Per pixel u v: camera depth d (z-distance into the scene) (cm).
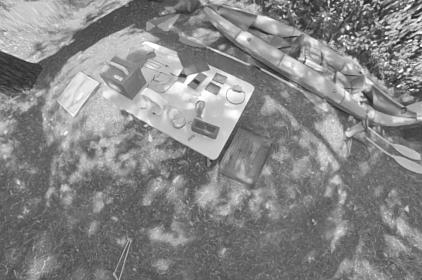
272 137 178.2
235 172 163.5
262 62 205.6
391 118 165.5
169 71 116.7
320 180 163.7
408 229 144.3
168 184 157.8
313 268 129.5
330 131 184.2
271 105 191.5
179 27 232.4
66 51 217.7
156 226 143.7
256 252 138.3
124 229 140.1
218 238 142.7
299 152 173.7
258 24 217.7
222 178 161.8
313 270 128.7
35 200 138.4
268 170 166.1
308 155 172.9
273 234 144.6
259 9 260.1
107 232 136.7
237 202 154.4
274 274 129.2
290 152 173.3
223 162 166.4
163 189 155.6
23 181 144.4
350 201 154.9
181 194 155.3
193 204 152.7
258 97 194.3
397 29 164.0
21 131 165.9
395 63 187.7
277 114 187.9
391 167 170.5
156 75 113.9
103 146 166.5
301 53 199.0
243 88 114.1
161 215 147.6
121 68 88.1
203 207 151.6
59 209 137.9
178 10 238.2
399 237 141.2
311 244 139.7
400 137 188.0
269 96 195.2
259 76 205.0
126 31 229.6
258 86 199.6
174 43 219.0
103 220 140.9
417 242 141.0
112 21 242.0
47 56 214.8
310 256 134.7
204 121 104.6
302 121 186.6
